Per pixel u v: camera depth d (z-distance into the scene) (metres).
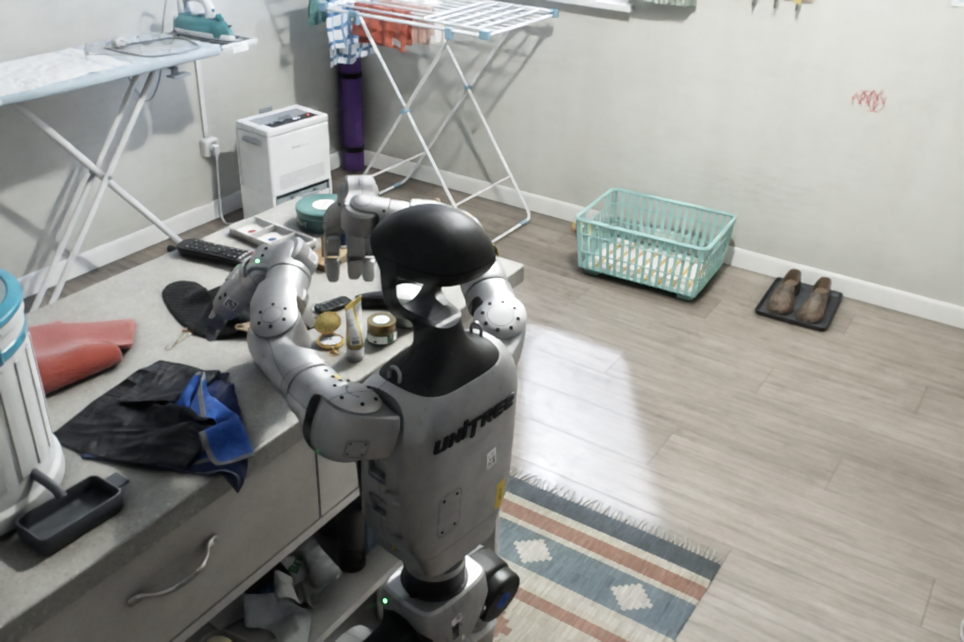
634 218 4.068
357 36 4.223
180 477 1.261
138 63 3.138
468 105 4.456
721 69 3.716
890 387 3.202
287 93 4.459
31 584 1.084
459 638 1.312
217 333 1.423
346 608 1.722
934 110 3.350
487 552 1.435
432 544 1.160
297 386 1.072
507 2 4.123
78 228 3.693
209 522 1.304
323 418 1.036
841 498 2.677
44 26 3.331
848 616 2.285
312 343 1.578
